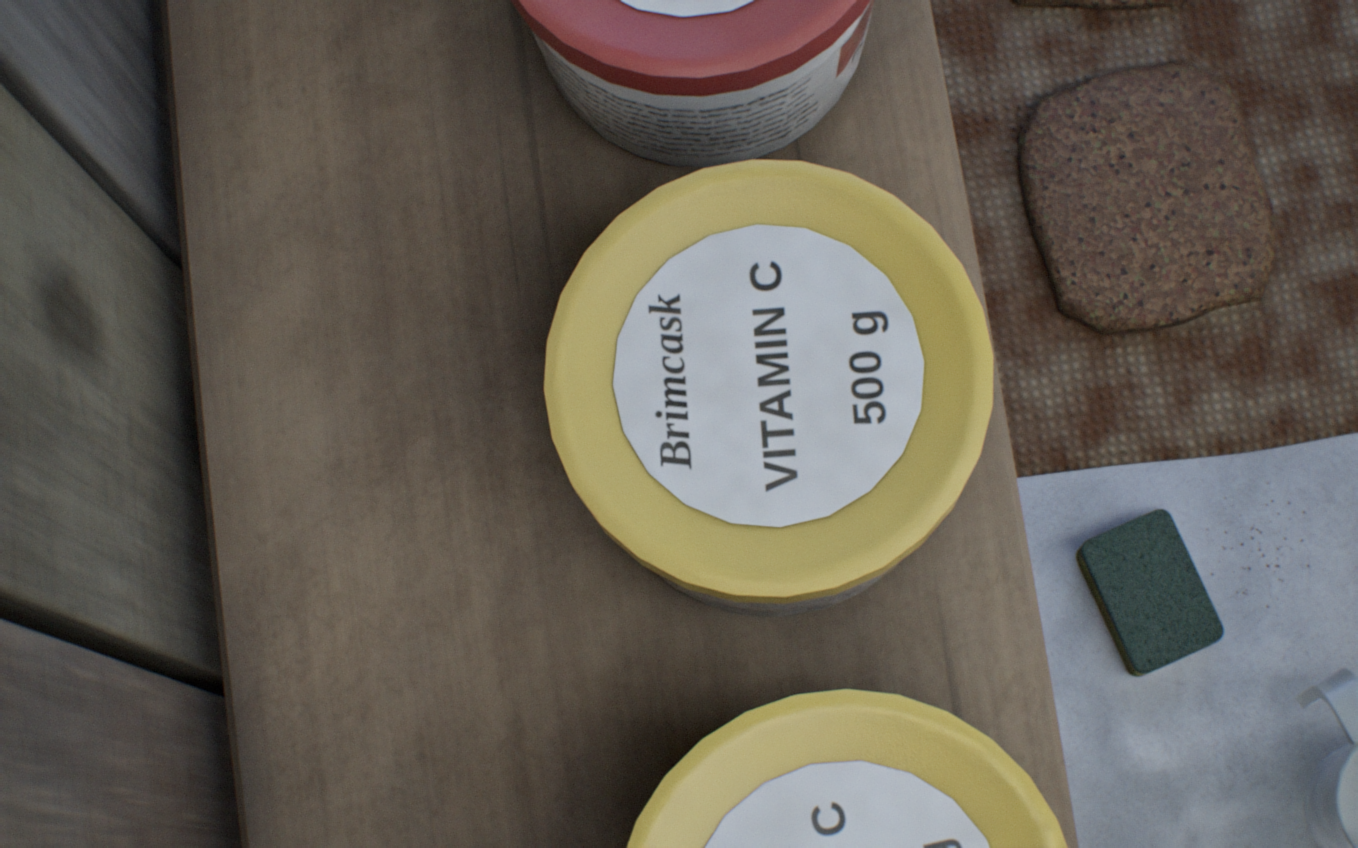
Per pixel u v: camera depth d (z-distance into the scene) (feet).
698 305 1.685
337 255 2.008
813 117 1.965
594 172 2.011
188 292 2.012
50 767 1.492
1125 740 4.690
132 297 1.915
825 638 1.915
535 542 1.945
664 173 2.008
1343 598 4.726
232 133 2.037
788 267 1.687
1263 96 4.963
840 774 1.608
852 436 1.658
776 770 1.612
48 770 1.486
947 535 1.928
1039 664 1.901
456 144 2.024
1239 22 5.002
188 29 2.061
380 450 1.969
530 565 1.941
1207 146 4.871
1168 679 4.711
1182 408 4.826
